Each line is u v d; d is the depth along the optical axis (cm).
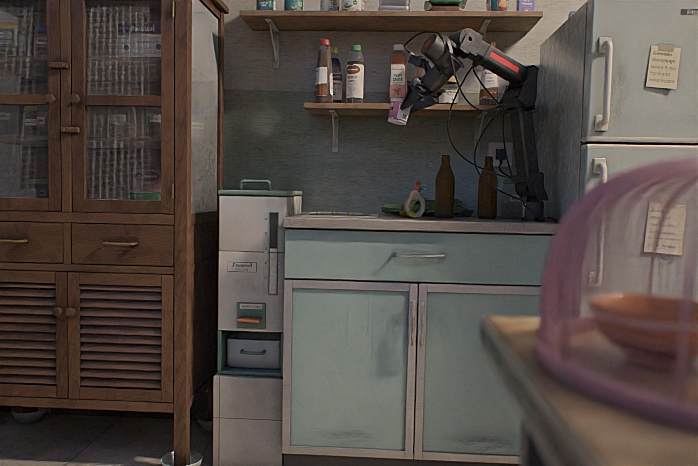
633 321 50.5
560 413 41.0
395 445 197.9
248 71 242.6
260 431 205.8
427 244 192.7
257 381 204.8
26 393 205.2
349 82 223.4
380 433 197.9
